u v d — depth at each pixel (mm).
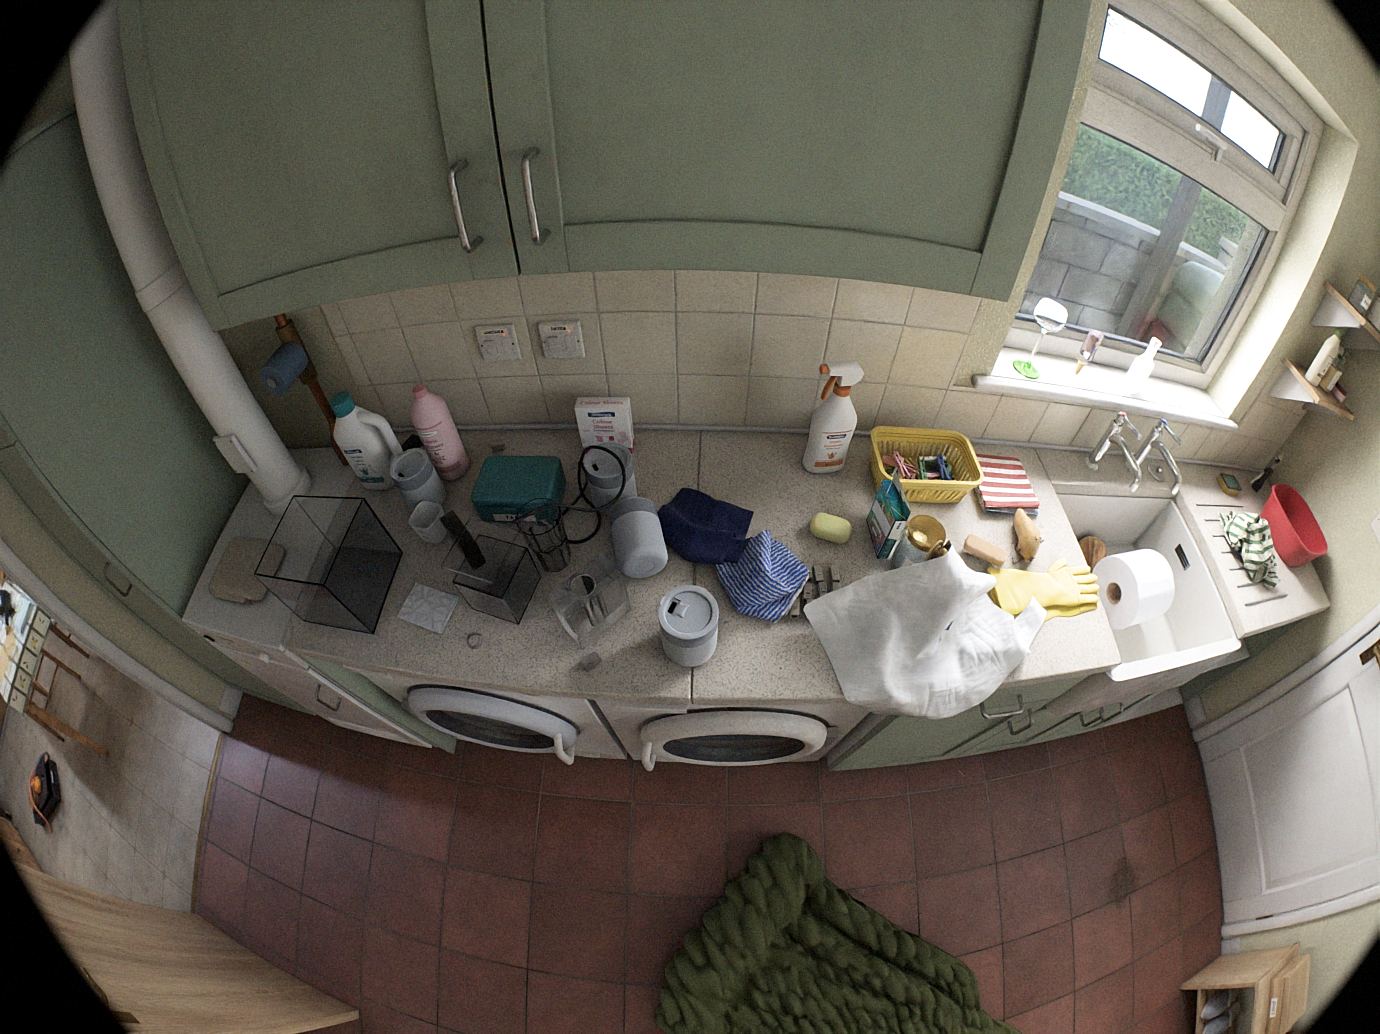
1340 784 564
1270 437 1064
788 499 1032
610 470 911
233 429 799
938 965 994
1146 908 1002
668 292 892
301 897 998
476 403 1088
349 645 776
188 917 683
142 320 629
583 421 1026
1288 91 348
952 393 1059
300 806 1217
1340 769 590
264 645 787
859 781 1462
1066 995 865
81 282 398
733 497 1031
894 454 1058
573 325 929
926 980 993
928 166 439
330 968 856
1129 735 1472
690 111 408
